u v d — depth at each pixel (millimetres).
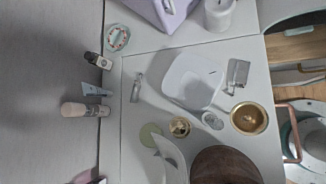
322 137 678
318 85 905
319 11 415
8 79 253
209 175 177
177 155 299
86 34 437
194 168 240
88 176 404
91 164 417
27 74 281
